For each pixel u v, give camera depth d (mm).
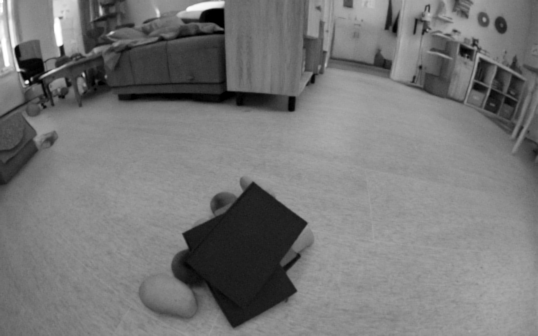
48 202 452
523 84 1397
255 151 747
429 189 586
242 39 901
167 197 535
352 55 3891
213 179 609
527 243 331
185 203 521
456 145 893
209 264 308
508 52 1494
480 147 907
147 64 1123
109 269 332
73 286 272
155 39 1051
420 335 239
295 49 872
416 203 533
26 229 341
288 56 900
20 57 1186
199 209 507
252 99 1269
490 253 348
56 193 493
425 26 1823
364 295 328
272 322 293
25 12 1217
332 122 1000
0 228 298
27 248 295
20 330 127
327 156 734
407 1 1795
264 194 379
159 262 371
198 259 309
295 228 358
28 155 657
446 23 1754
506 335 160
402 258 388
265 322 292
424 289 317
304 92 1455
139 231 430
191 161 685
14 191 455
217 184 591
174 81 1153
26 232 333
